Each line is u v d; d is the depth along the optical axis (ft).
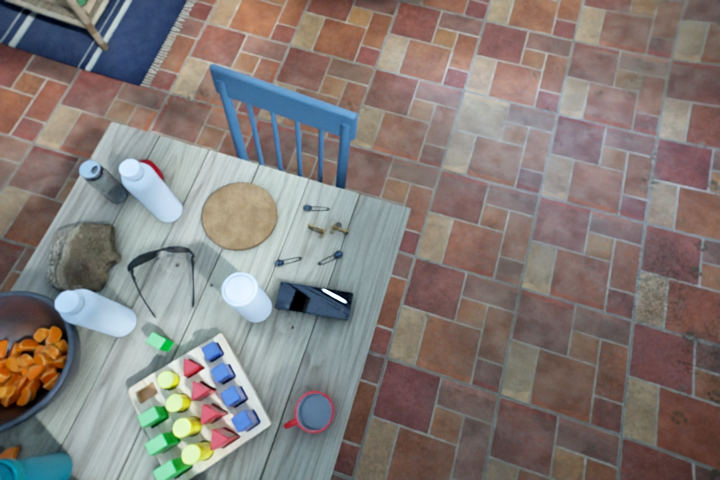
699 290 6.266
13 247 6.431
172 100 7.234
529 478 5.508
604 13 7.811
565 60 7.506
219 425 3.244
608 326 6.100
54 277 3.605
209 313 3.615
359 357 3.506
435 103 7.245
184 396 3.237
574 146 6.988
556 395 5.813
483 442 5.631
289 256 3.772
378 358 5.946
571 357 5.970
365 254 3.780
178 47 7.567
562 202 6.686
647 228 6.555
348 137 3.761
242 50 7.557
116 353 3.515
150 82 7.345
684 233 6.539
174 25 7.711
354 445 5.615
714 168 6.861
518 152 6.954
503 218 6.600
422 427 5.680
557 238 6.502
